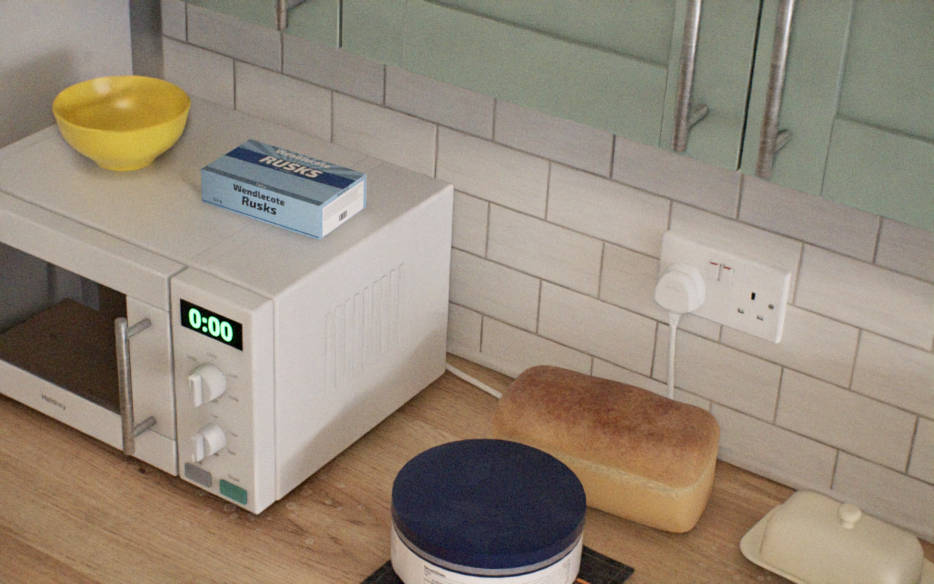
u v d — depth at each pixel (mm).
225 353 1730
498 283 2040
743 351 1880
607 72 1444
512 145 1947
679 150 1383
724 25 1364
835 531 1744
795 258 1796
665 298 1863
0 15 1987
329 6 1587
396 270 1882
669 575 1771
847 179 1358
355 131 2072
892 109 1321
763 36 1349
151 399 1828
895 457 1824
